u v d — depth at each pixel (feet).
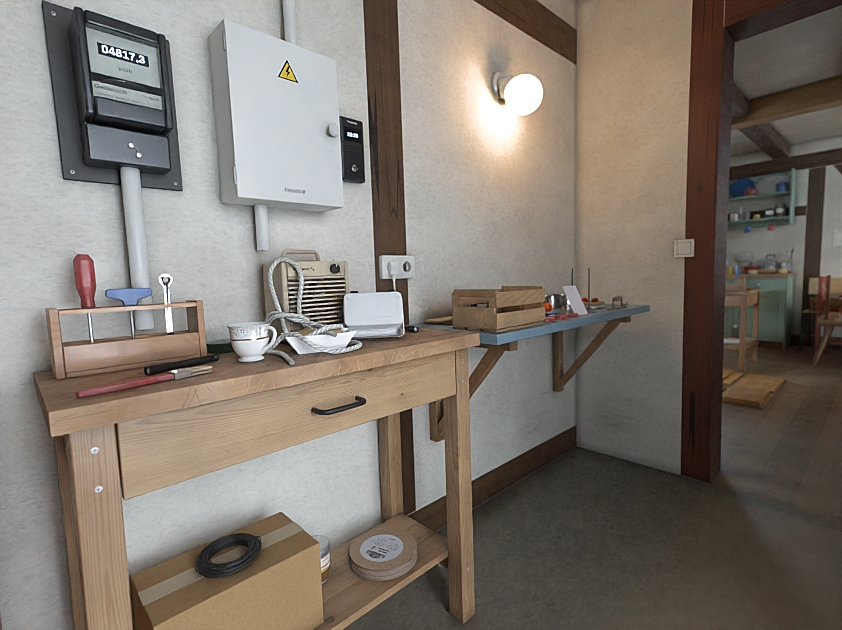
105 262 3.160
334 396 3.082
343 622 3.449
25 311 2.884
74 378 2.669
